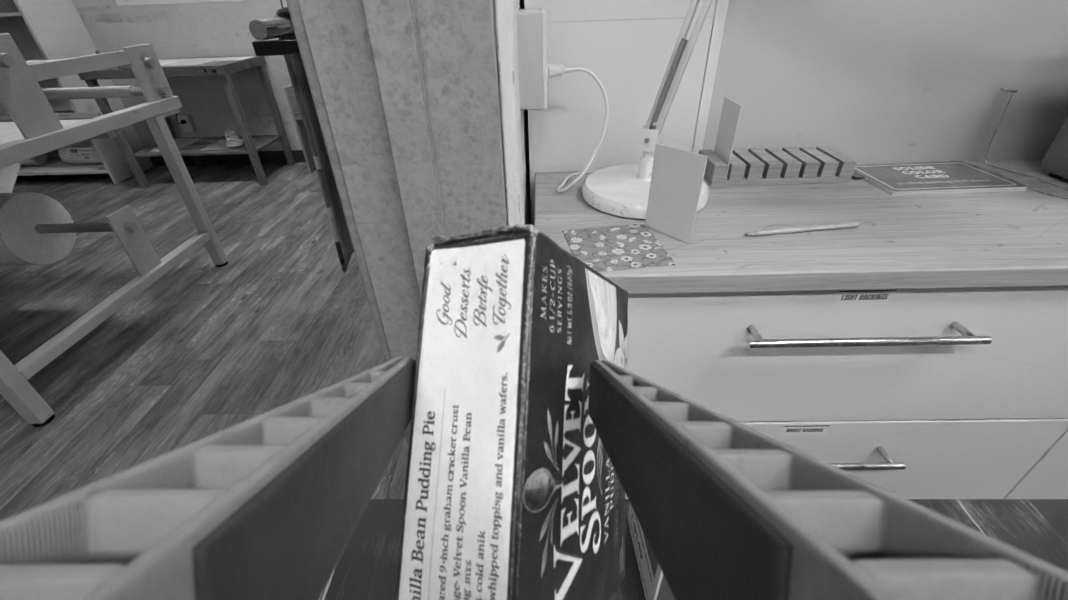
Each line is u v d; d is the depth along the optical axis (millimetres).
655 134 681
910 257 563
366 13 276
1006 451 738
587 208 717
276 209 3015
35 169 3579
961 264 546
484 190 349
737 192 752
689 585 59
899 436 721
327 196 1110
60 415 1557
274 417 69
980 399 674
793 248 590
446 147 332
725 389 669
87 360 1794
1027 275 541
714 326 606
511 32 299
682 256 582
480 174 342
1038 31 738
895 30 740
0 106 2020
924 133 828
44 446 1450
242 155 3828
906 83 783
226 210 3027
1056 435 716
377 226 367
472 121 321
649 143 692
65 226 1847
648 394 96
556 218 690
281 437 68
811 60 765
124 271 2381
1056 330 603
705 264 564
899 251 576
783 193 743
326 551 64
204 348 1833
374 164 339
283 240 2627
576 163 866
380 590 359
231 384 1657
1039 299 576
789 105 805
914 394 670
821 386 664
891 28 739
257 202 3128
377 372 105
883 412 692
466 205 356
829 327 604
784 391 670
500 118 328
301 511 56
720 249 594
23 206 1811
